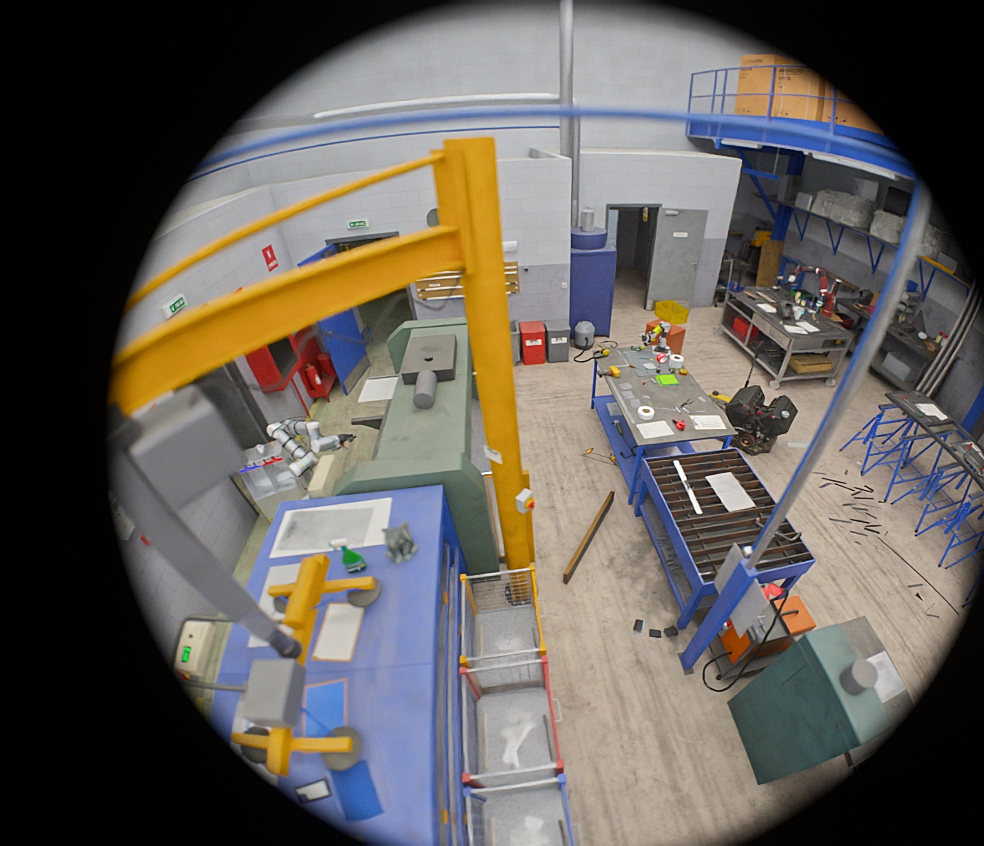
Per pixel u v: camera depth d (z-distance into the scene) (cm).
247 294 91.5
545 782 183.3
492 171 134.4
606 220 687.7
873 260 638.7
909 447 444.1
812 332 535.2
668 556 342.5
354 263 115.8
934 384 486.7
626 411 393.7
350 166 782.9
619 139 835.1
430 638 180.5
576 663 294.8
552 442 494.3
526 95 522.9
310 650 173.1
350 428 518.7
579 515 405.6
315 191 471.2
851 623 223.1
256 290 93.4
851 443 488.7
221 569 108.6
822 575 345.6
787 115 537.7
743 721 245.5
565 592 340.9
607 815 217.3
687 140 851.8
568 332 614.9
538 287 611.7
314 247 516.5
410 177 484.0
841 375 620.7
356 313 633.0
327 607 190.6
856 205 590.7
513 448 220.5
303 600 160.1
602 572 355.6
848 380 123.7
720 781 228.7
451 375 336.7
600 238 614.7
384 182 481.9
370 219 508.2
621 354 484.1
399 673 167.5
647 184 656.7
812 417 531.8
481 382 190.5
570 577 348.4
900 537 372.7
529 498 247.0
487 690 279.3
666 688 278.8
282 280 98.3
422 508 241.6
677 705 269.1
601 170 632.3
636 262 1025.2
